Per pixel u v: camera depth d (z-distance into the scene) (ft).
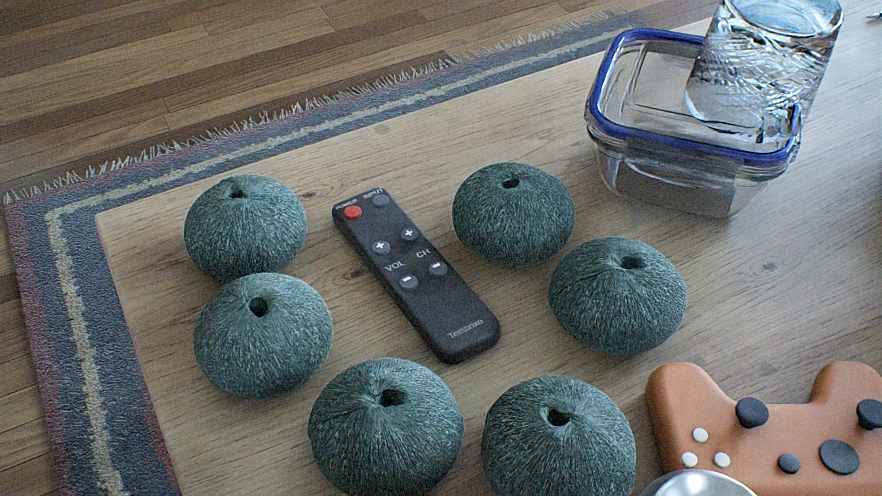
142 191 4.285
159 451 3.181
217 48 5.316
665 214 2.047
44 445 3.226
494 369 1.716
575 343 1.762
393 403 1.482
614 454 1.397
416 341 1.772
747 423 1.472
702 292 1.861
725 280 1.886
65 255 3.955
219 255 1.795
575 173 2.164
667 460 1.490
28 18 5.646
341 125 4.669
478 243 1.854
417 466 1.408
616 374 1.703
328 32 5.437
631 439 1.454
